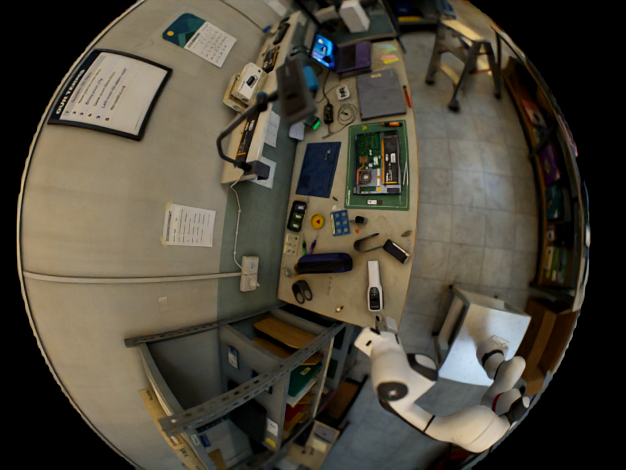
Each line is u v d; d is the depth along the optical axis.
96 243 0.343
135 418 0.310
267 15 0.654
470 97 0.986
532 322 0.540
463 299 0.778
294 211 1.057
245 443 0.872
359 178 0.842
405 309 1.326
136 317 0.454
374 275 0.736
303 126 1.062
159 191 0.516
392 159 0.755
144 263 0.491
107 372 0.298
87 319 0.289
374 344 0.414
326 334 0.783
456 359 0.638
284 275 1.071
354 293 0.836
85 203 0.299
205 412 0.270
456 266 1.131
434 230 1.253
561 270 0.369
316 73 1.052
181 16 0.294
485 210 1.010
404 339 1.292
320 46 0.806
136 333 0.445
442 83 1.133
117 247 0.408
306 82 0.283
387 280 0.757
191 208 0.629
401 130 0.742
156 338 0.484
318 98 1.026
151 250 0.512
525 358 0.442
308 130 1.050
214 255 0.736
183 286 0.622
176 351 0.577
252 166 0.587
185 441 0.240
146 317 0.487
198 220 0.660
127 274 0.438
